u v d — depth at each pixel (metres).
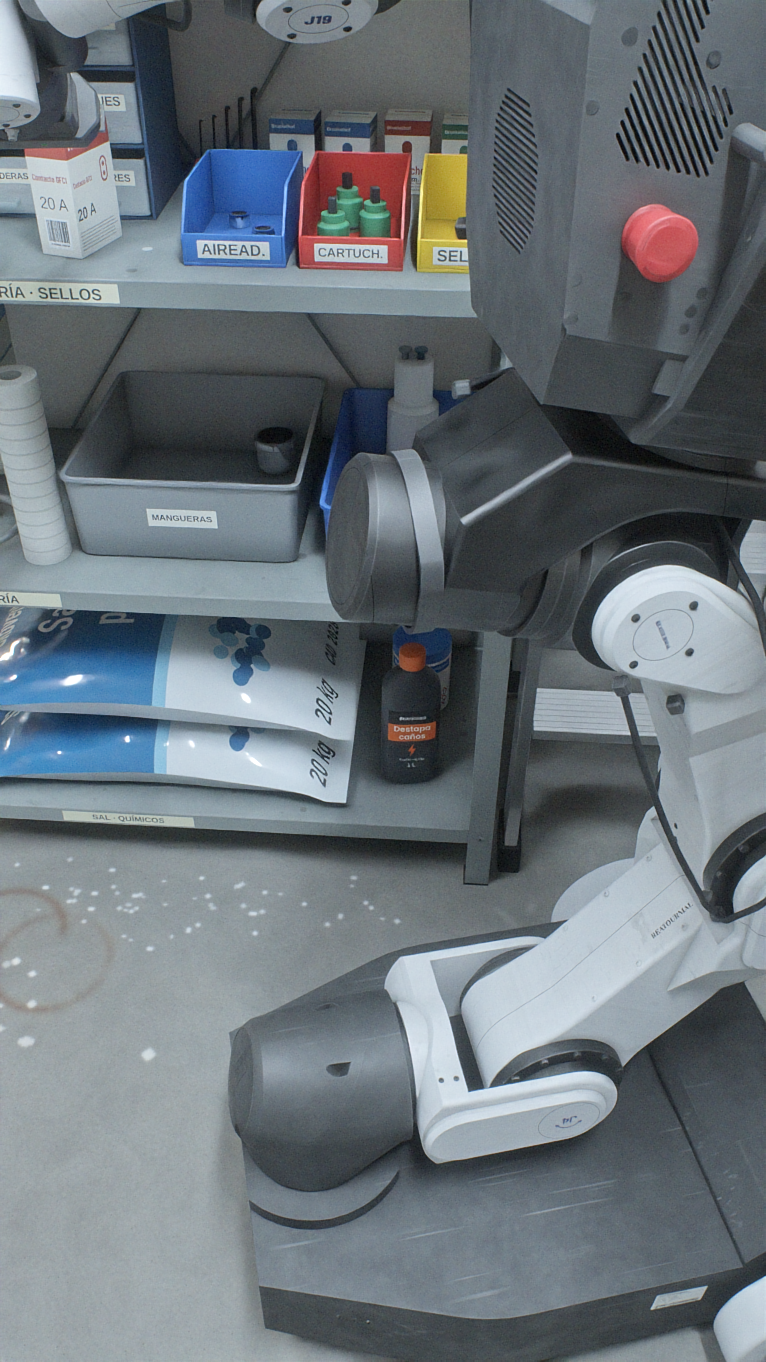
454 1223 1.158
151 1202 1.344
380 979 1.390
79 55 0.846
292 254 1.227
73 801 1.695
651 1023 1.133
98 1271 1.283
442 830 1.658
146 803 1.693
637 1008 1.109
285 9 0.690
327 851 1.779
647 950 1.072
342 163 1.279
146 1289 1.268
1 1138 1.406
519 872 1.747
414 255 1.226
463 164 1.271
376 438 1.679
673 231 0.539
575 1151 1.219
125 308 1.652
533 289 0.623
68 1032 1.524
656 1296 1.128
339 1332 1.155
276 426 1.648
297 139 1.364
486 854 1.681
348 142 1.353
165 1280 1.275
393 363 1.677
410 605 0.735
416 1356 1.165
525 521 0.699
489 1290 1.107
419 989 1.181
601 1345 1.185
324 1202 1.154
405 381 1.524
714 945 1.021
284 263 1.190
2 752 1.701
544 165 0.578
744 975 1.064
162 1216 1.331
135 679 1.590
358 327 1.645
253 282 1.161
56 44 0.811
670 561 0.747
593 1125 1.144
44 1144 1.400
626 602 0.734
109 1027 1.530
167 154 1.358
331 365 1.686
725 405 0.633
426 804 1.693
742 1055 1.286
